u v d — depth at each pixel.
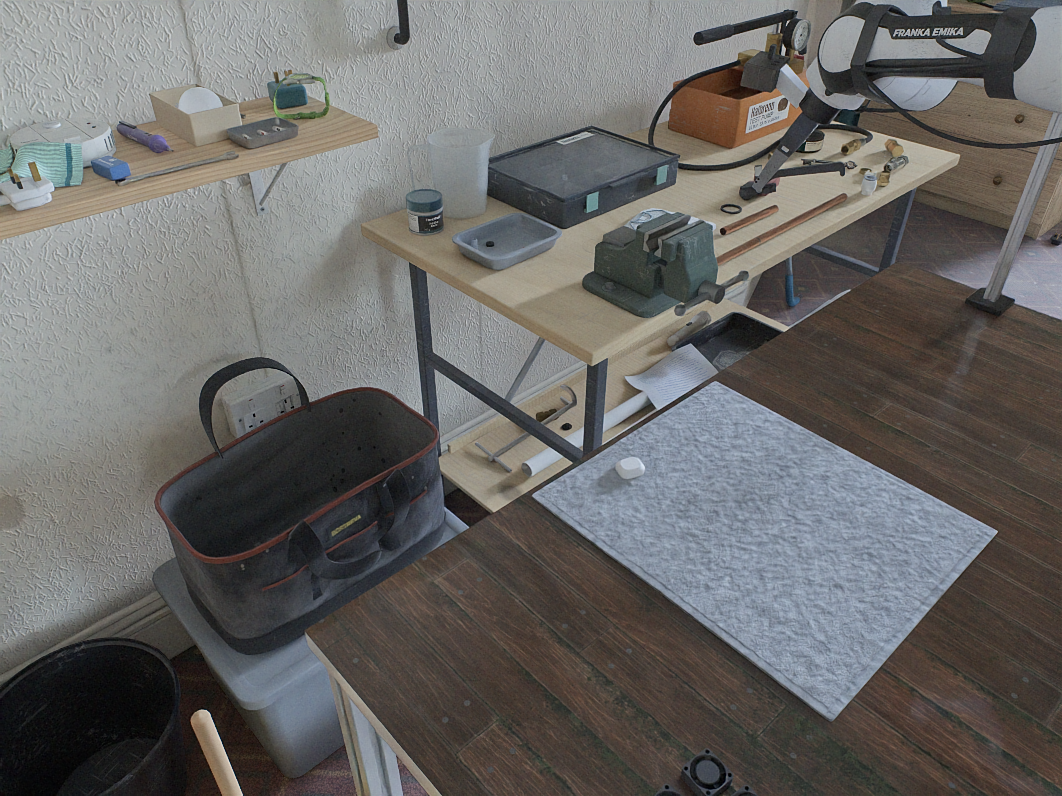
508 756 0.746
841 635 0.851
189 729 1.595
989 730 0.769
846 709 0.786
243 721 1.610
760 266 1.436
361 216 1.585
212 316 1.459
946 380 1.232
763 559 0.936
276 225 1.467
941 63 0.850
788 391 1.207
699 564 0.929
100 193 1.018
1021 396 1.200
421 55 1.519
